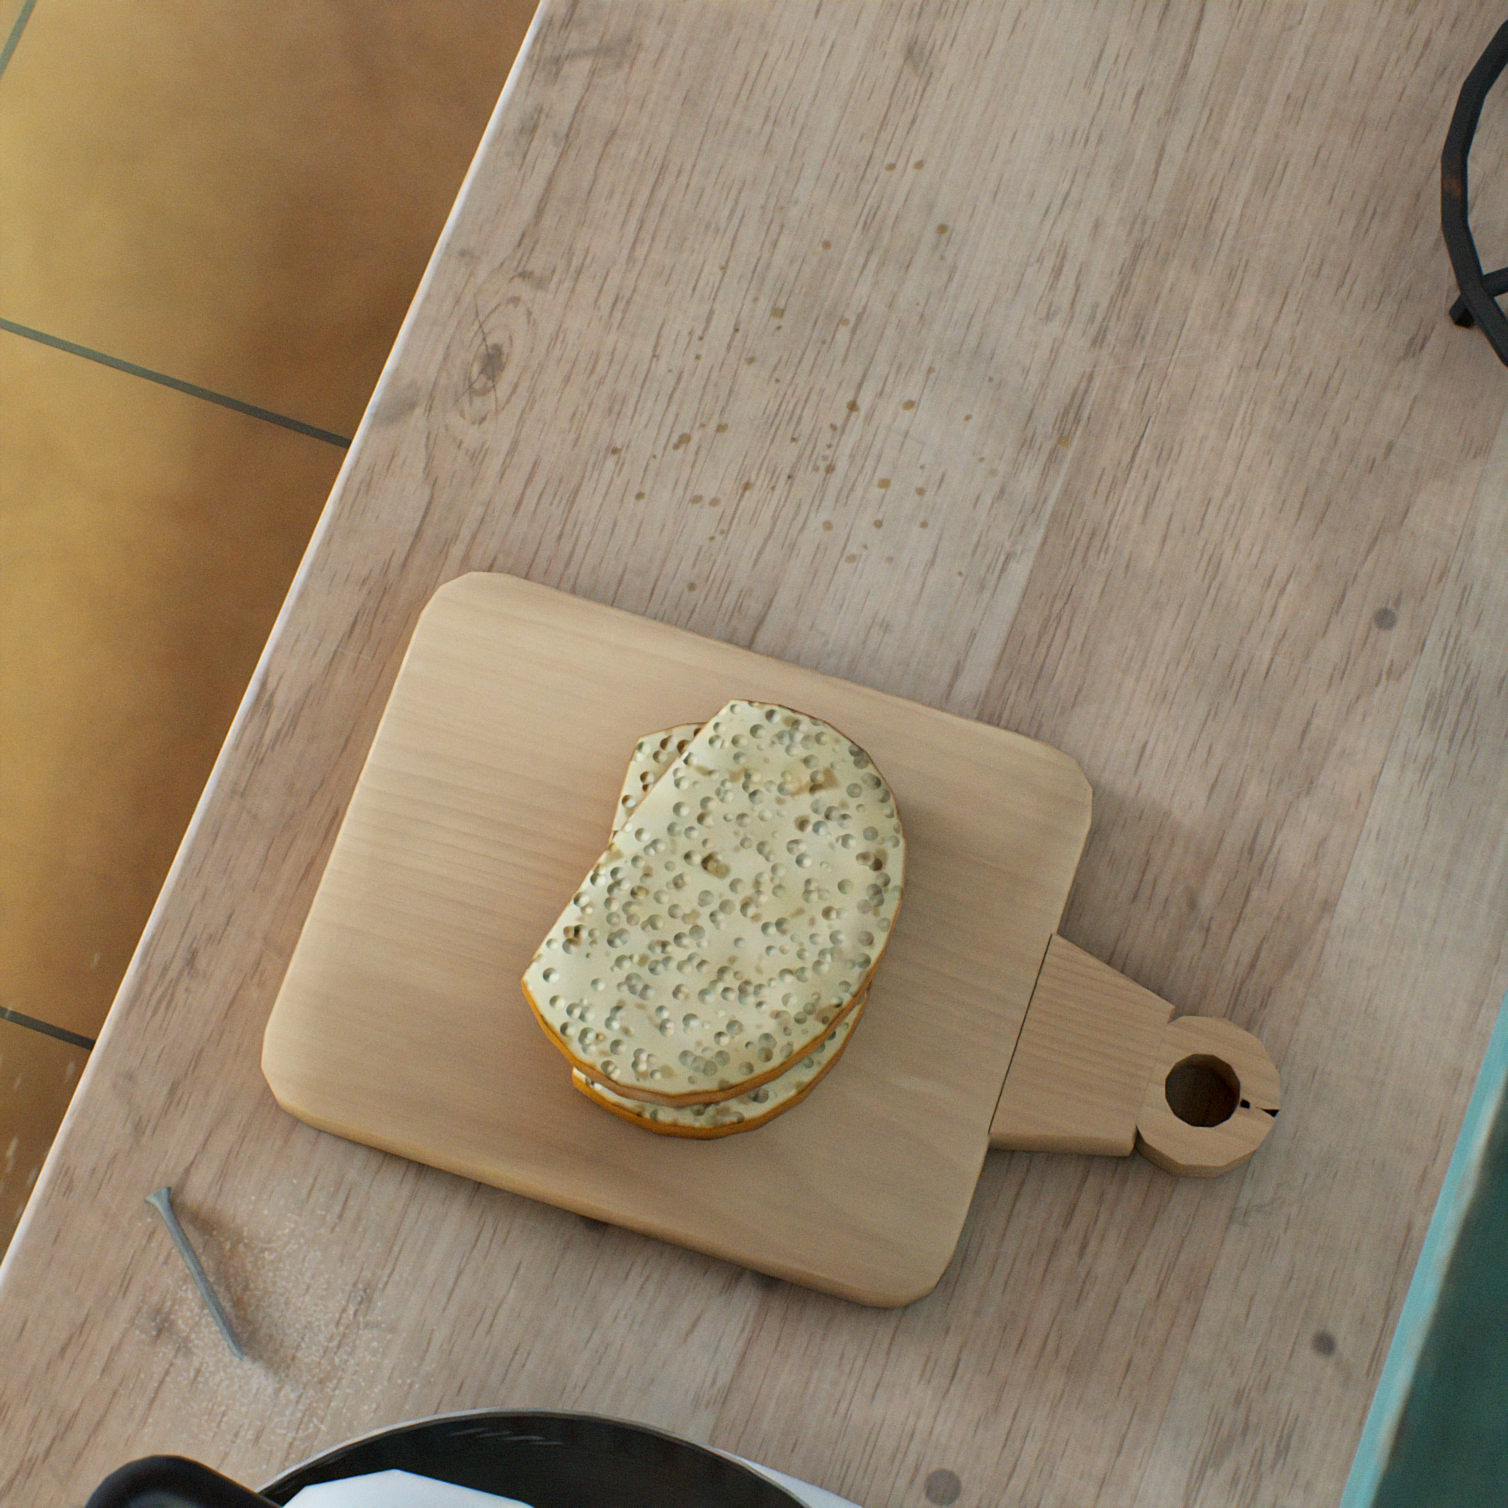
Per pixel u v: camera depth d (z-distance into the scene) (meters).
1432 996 1.121
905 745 1.122
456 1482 0.957
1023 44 1.203
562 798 1.116
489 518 1.158
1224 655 1.149
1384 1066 1.115
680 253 1.182
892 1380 1.089
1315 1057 1.116
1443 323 1.179
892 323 1.177
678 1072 1.064
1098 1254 1.099
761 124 1.194
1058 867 1.113
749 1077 1.064
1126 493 1.163
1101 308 1.179
